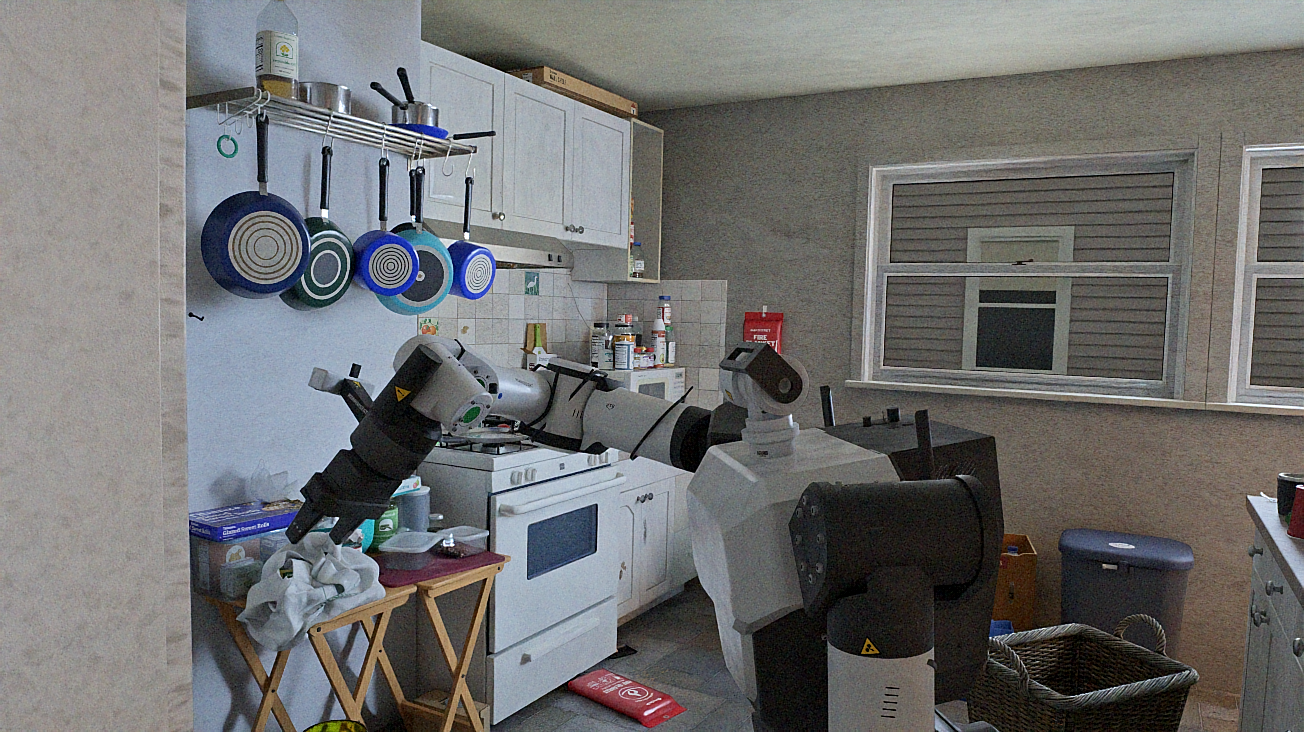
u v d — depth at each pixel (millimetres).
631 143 4047
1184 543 3154
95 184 335
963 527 706
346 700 2163
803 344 4029
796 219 4017
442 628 2447
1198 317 3237
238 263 1993
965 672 907
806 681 858
